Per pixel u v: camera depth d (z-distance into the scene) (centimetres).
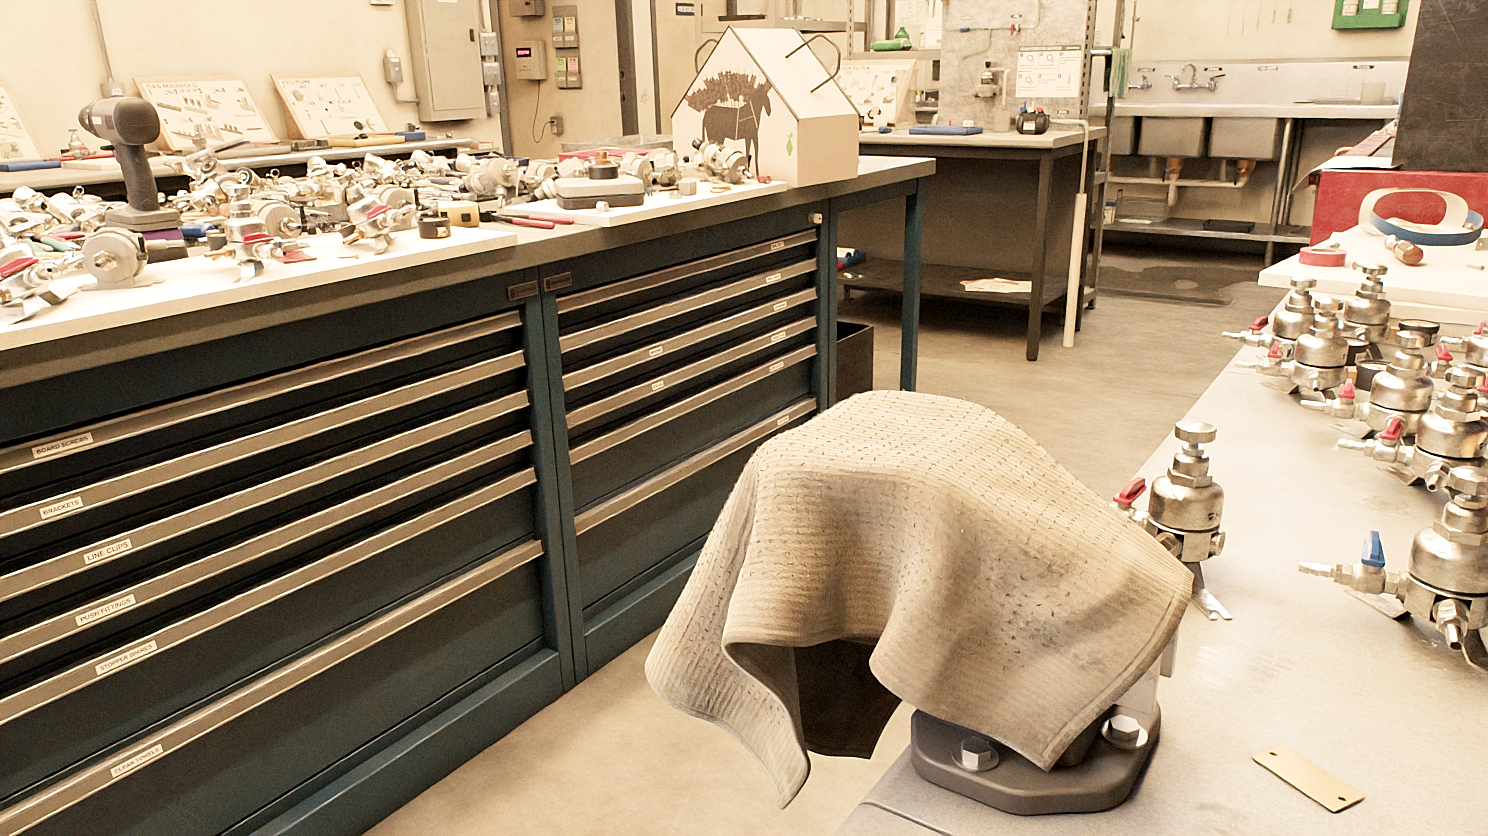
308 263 147.8
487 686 192.8
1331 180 197.6
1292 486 94.3
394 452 163.3
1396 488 93.4
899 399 64.3
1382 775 56.6
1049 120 410.4
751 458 61.5
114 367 125.6
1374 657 67.6
